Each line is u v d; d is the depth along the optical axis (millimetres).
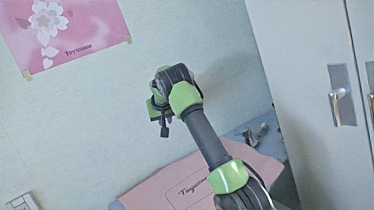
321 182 681
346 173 595
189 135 1012
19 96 735
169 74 471
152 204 749
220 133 1082
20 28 722
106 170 869
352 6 432
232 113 1104
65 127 799
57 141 791
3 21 702
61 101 789
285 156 756
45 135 774
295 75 603
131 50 881
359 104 496
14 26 715
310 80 572
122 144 889
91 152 842
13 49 718
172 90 465
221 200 380
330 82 528
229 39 1069
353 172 577
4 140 725
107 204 879
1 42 705
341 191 632
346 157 576
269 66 665
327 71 526
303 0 504
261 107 1180
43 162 777
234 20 1075
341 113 536
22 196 741
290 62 600
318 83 557
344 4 443
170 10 937
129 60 880
